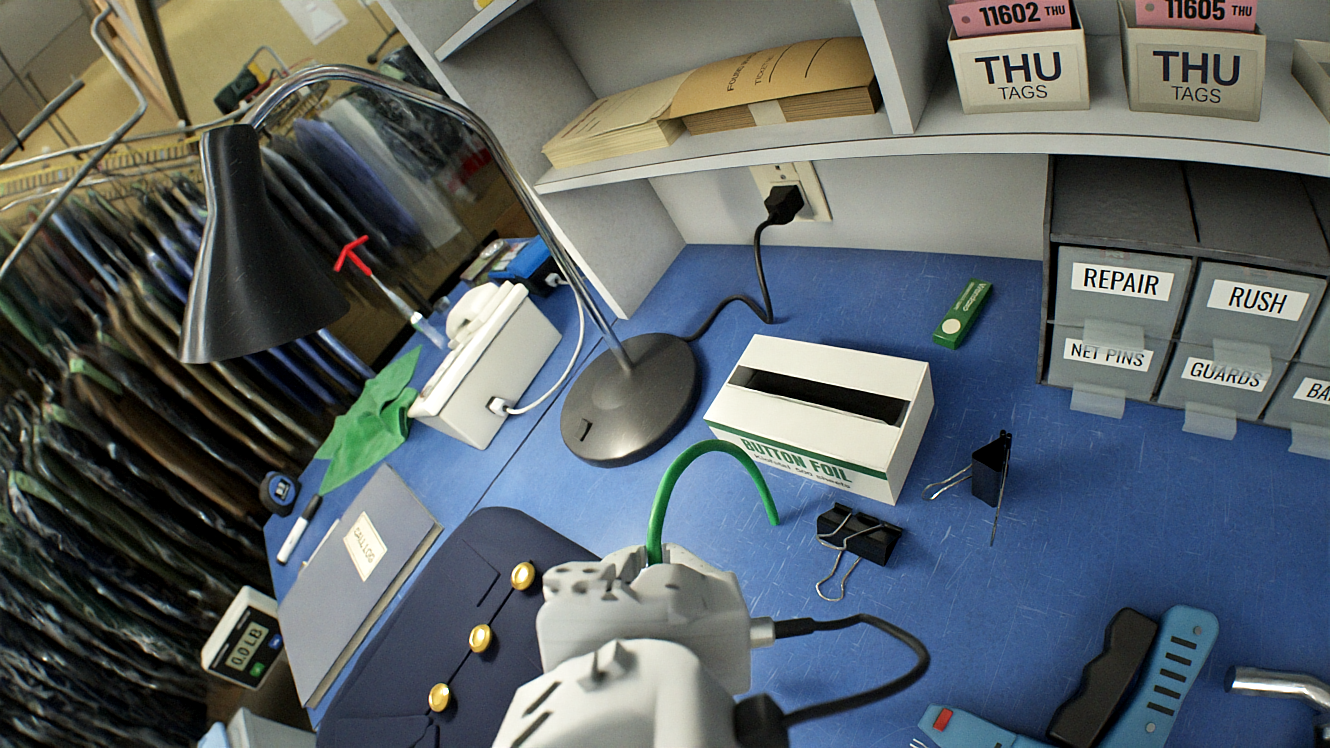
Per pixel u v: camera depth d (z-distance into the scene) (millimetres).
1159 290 186
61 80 1432
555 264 753
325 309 287
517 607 352
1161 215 180
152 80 1530
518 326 605
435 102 325
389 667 364
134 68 1454
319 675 427
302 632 490
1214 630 131
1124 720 137
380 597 470
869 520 307
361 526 577
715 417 377
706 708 88
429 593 405
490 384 580
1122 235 190
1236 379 176
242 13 2199
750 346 408
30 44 1009
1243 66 102
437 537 515
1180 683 128
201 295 238
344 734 322
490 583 378
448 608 383
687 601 138
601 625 137
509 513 437
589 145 431
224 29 2150
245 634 752
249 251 251
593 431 479
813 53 286
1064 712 159
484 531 430
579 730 96
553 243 414
